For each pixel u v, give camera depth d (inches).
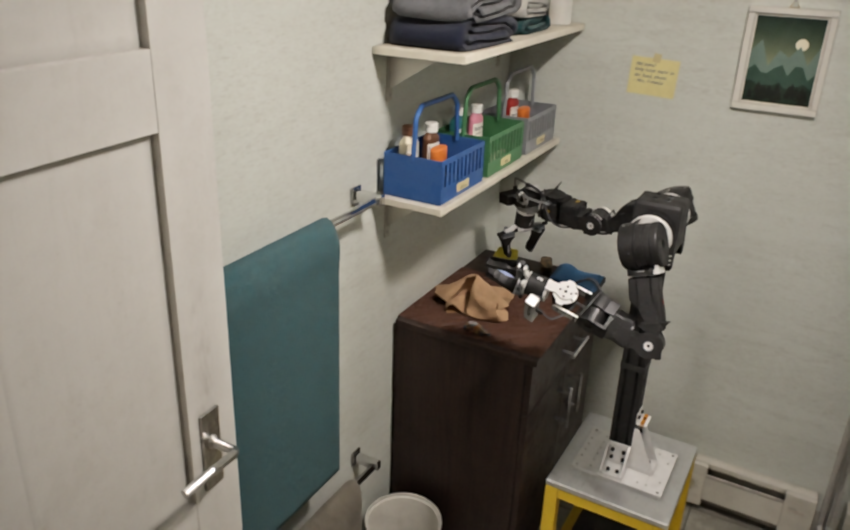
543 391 82.39
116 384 41.64
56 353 37.58
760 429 96.23
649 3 86.43
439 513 86.26
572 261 101.80
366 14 66.65
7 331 34.85
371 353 81.39
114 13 36.48
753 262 89.96
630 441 79.33
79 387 39.34
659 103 89.46
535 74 93.69
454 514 88.73
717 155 88.08
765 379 93.81
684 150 89.77
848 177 82.03
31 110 33.02
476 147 75.56
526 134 87.33
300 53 59.84
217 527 52.09
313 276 60.86
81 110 35.31
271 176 60.03
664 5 85.70
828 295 86.96
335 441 70.16
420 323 82.71
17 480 36.42
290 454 63.67
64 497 39.98
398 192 73.05
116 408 42.01
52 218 35.76
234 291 52.85
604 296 68.03
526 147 88.08
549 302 88.11
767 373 93.44
